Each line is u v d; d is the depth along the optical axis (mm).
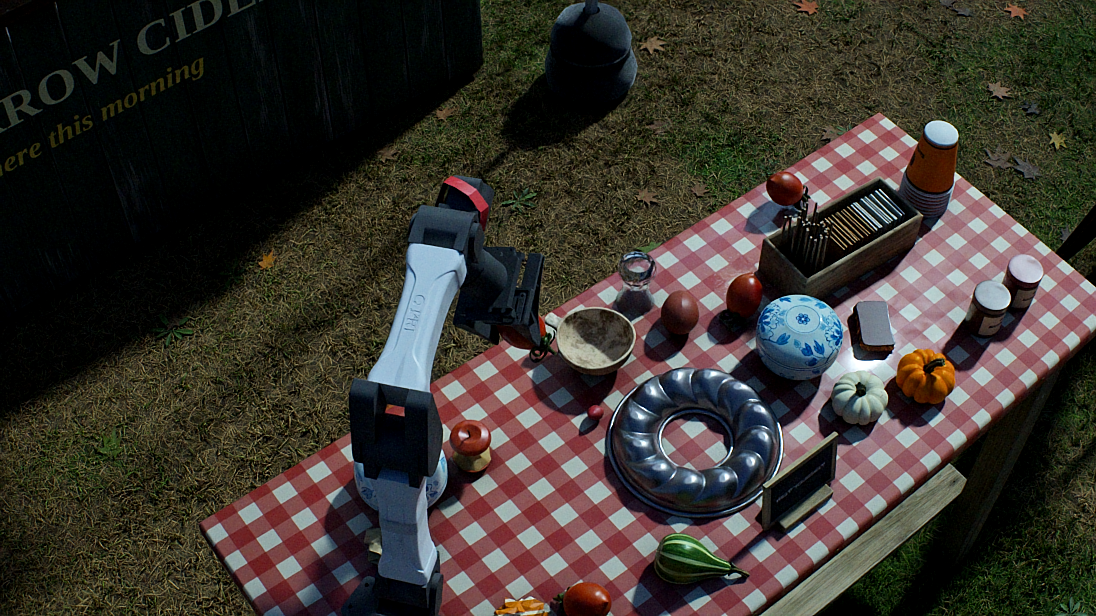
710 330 2079
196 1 2979
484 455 1910
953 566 2756
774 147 3604
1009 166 3575
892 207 2149
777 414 1977
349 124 3589
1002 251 2185
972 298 2041
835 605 2737
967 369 2027
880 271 2156
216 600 2739
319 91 3435
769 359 1970
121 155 3124
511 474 1912
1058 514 2856
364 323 3220
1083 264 3346
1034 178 3545
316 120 3496
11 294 3153
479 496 1888
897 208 2152
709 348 2057
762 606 1788
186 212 3394
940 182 2174
